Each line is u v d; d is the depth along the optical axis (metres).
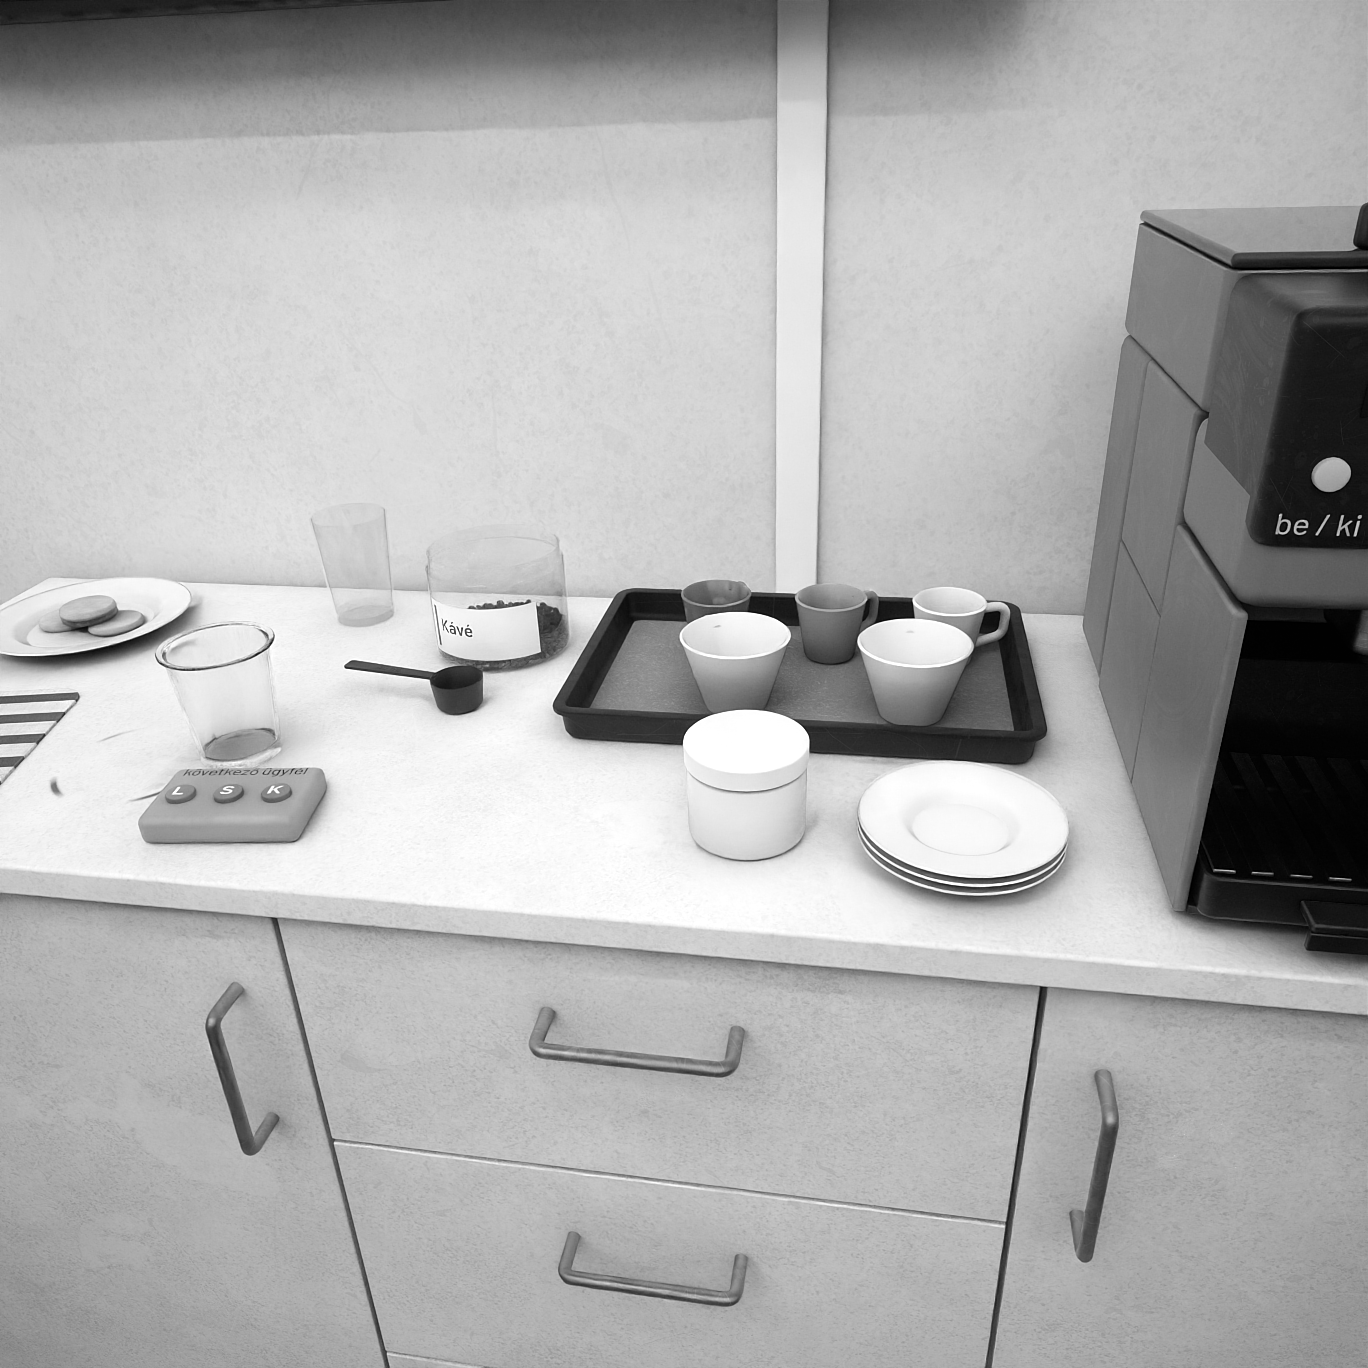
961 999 0.688
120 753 0.886
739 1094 0.757
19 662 1.045
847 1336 0.854
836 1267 0.820
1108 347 0.960
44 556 1.243
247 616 1.124
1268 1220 0.728
